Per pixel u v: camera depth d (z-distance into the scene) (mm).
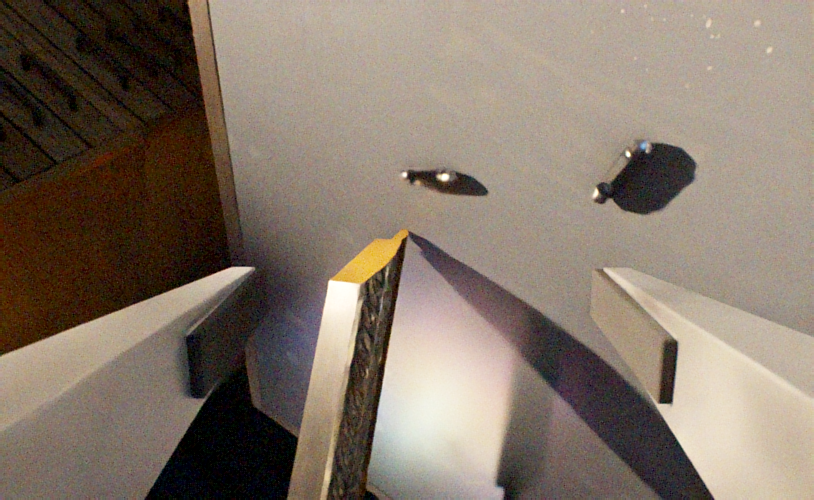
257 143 343
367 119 282
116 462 61
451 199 279
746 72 182
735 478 62
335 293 281
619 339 92
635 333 85
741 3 173
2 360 61
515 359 315
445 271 309
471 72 236
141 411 67
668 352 76
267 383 527
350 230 337
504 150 247
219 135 360
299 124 313
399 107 267
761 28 174
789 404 52
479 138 251
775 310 218
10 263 1042
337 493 262
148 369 68
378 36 253
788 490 53
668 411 79
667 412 79
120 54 1211
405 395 402
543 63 217
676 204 217
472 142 254
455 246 295
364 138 290
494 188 261
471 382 350
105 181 1106
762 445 57
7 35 1139
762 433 57
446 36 234
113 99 1134
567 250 256
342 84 279
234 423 3321
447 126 257
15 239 1011
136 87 1174
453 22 229
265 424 3054
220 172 382
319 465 262
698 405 70
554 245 259
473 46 229
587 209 240
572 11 201
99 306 1407
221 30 308
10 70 1093
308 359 456
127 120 1117
